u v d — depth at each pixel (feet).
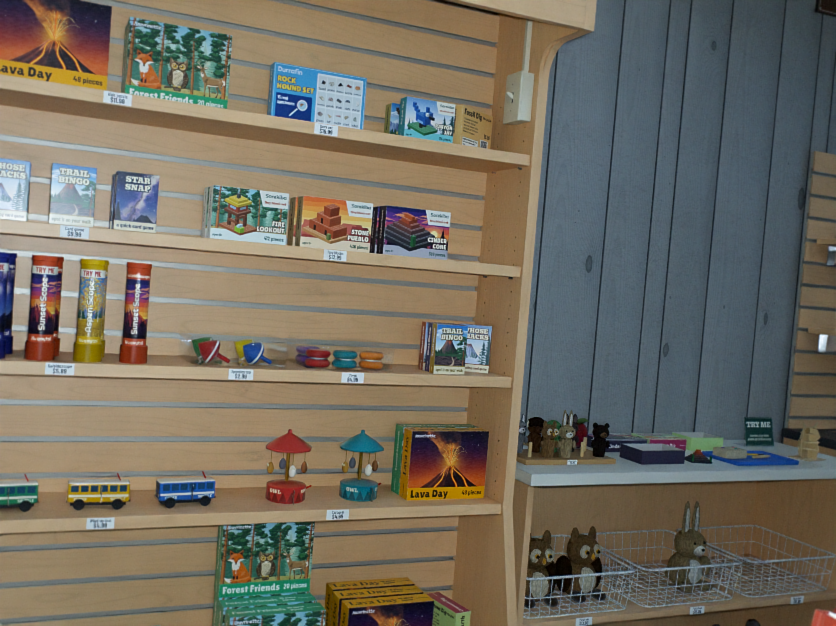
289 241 6.278
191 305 6.413
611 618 7.680
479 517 7.098
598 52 8.785
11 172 5.386
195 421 6.480
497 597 6.770
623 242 9.057
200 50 5.864
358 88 6.308
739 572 9.223
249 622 5.844
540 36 6.667
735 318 9.730
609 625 9.233
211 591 6.612
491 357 7.069
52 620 6.171
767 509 9.775
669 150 9.216
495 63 7.280
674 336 9.404
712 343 9.621
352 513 6.290
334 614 6.364
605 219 8.968
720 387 9.708
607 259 8.991
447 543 7.395
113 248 6.171
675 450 8.010
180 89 5.830
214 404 6.570
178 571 6.503
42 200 5.967
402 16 6.924
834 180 10.063
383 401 7.075
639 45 8.977
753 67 9.598
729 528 9.817
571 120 8.710
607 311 9.033
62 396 6.100
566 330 8.849
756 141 9.684
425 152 6.417
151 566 6.421
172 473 6.479
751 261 9.769
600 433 7.771
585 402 8.998
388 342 7.058
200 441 6.506
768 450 9.222
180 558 6.502
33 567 6.097
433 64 7.102
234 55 6.420
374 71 6.860
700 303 9.517
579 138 8.761
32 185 5.936
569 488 8.916
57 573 6.163
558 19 6.055
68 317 6.082
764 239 9.829
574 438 7.943
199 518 5.851
